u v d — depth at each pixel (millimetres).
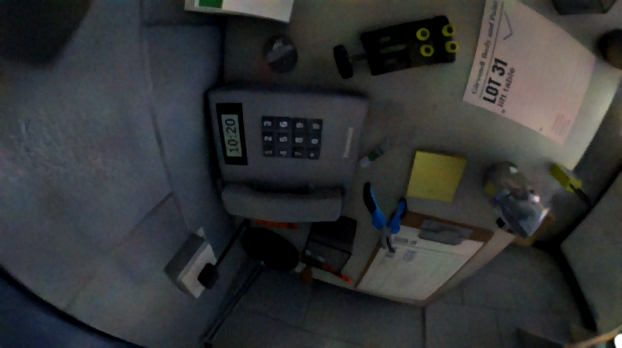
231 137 244
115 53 103
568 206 760
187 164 266
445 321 557
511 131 190
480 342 478
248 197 266
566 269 791
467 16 139
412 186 277
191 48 189
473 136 216
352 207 346
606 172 492
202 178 314
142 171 185
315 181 292
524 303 599
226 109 221
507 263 809
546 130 163
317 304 577
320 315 550
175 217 267
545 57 118
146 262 215
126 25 99
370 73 216
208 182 335
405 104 225
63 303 83
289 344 464
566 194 733
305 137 246
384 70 195
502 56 146
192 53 195
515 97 164
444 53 155
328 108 226
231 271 558
